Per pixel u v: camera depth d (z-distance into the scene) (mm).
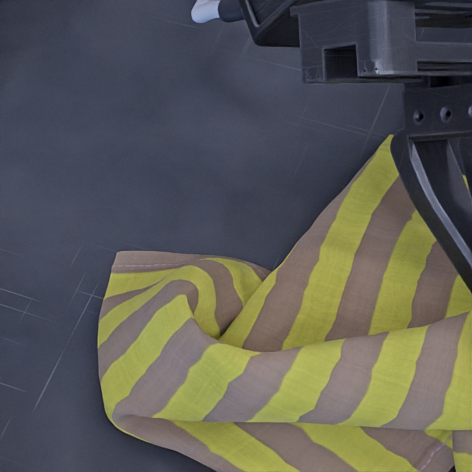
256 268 522
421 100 450
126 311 496
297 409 456
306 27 421
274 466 471
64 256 536
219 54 595
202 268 497
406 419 457
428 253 505
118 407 481
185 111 577
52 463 485
